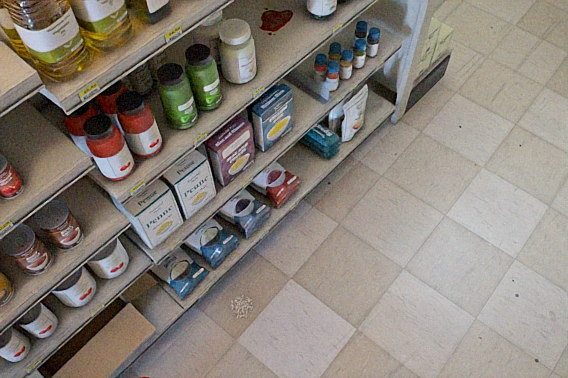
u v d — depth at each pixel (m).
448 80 2.491
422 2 1.802
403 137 2.316
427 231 2.069
